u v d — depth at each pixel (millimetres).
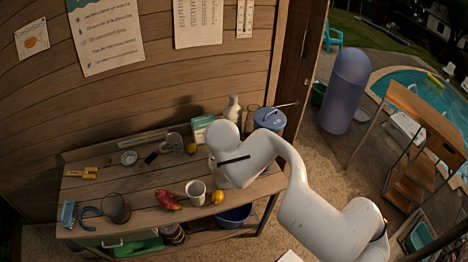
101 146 933
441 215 1308
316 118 2543
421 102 1255
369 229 243
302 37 1029
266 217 1157
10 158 679
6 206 1012
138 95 884
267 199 1704
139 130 1017
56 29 498
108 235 672
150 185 864
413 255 895
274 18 858
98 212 716
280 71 1304
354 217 263
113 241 729
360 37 6710
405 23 12179
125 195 810
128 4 589
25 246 917
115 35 650
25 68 501
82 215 693
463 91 5343
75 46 594
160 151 968
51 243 1087
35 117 667
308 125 2435
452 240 542
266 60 1012
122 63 744
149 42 741
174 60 842
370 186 1763
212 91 1030
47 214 1141
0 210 877
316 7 855
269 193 866
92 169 865
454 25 6031
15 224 1032
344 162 2010
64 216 626
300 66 1139
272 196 979
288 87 1300
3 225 853
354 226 248
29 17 380
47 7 411
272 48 975
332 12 11784
